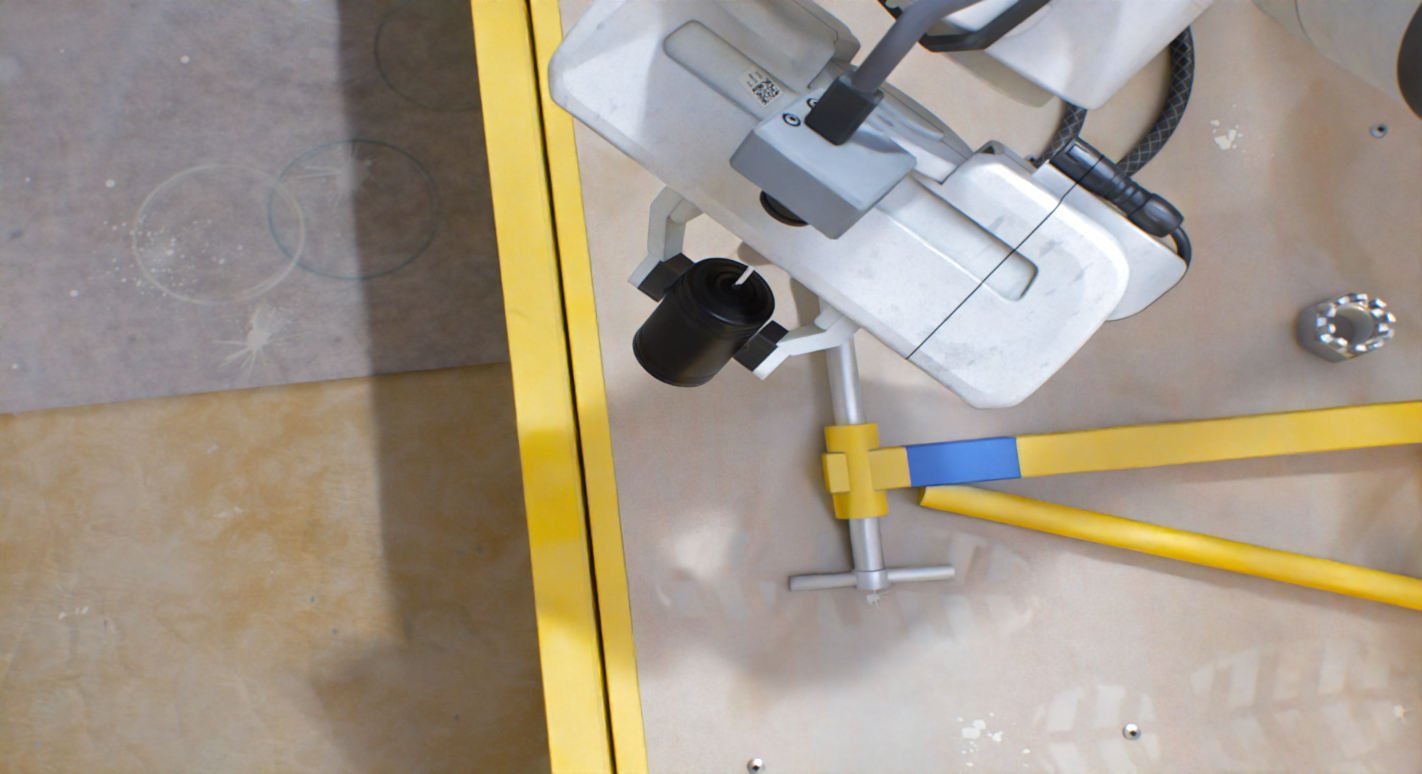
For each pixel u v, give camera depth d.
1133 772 0.693
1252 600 0.708
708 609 0.708
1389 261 0.738
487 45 0.760
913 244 0.337
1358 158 0.748
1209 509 0.716
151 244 1.530
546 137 0.752
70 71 1.565
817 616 0.707
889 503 0.717
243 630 1.456
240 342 1.510
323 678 1.447
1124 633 0.705
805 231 0.346
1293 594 0.708
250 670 1.449
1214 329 0.732
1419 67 0.261
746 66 0.332
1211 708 0.699
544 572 0.711
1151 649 0.704
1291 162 0.747
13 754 1.436
